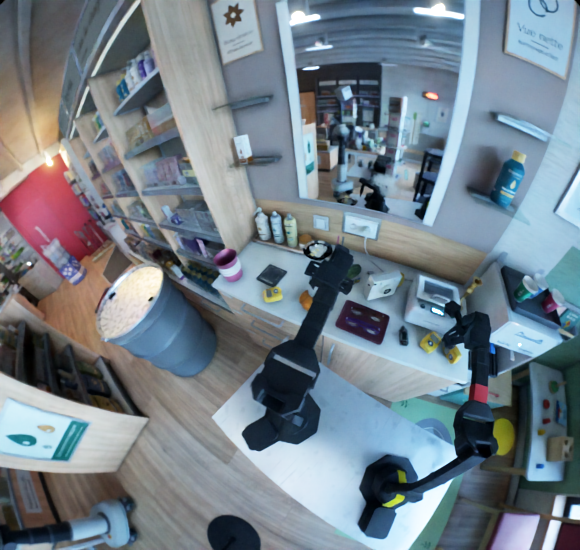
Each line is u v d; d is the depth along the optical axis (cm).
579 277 27.1
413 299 60.7
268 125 62.8
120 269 272.5
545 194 26.7
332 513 35.8
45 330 89.6
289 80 44.7
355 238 88.3
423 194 54.7
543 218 31.3
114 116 60.4
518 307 36.9
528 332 34.7
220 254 87.1
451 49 17.6
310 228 97.8
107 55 28.7
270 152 72.6
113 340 85.0
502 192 32.4
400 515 30.4
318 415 58.9
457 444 21.6
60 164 205.0
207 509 75.5
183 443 109.3
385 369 70.8
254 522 70.5
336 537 59.1
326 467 47.1
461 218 52.5
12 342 48.3
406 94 34.2
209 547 53.9
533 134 18.3
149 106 70.3
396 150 49.0
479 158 35.5
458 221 54.0
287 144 66.6
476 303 61.5
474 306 62.5
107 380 129.0
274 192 89.1
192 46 32.9
